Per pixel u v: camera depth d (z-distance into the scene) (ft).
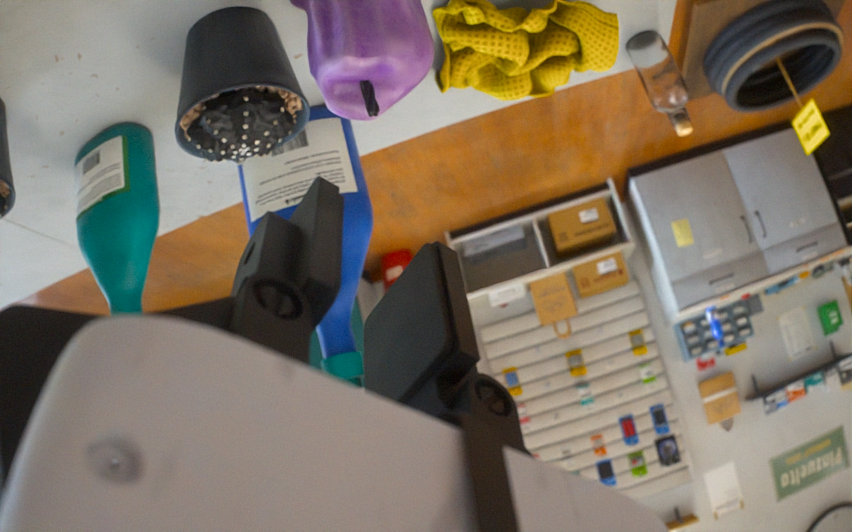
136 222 1.466
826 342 11.323
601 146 10.340
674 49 7.642
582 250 12.670
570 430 12.192
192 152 1.338
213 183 2.020
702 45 7.003
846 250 10.082
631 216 12.662
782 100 7.817
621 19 1.687
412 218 11.348
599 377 12.304
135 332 0.202
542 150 9.923
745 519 11.027
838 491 10.576
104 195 1.470
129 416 0.177
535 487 0.269
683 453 11.568
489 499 0.235
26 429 0.213
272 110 1.234
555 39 1.507
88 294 10.372
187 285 11.435
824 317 11.170
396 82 1.089
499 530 0.223
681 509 11.419
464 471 0.249
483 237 12.424
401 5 1.031
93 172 1.502
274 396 0.220
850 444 10.722
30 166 1.544
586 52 1.491
